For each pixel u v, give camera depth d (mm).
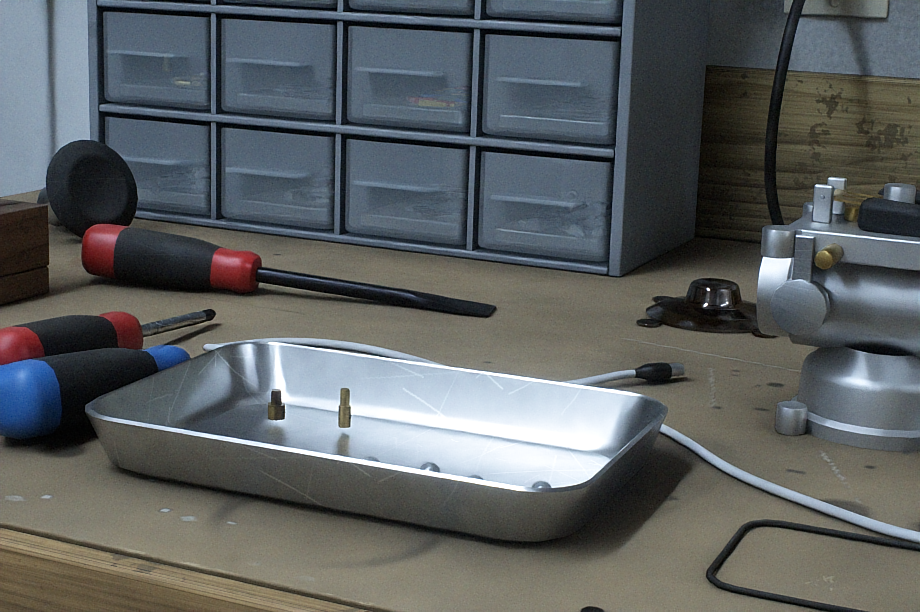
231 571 511
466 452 631
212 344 733
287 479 562
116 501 570
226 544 533
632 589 507
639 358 792
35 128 1383
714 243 1109
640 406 634
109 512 559
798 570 528
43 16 1356
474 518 537
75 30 1345
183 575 506
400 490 544
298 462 556
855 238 648
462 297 915
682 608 494
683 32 1040
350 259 1011
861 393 661
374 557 526
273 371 696
